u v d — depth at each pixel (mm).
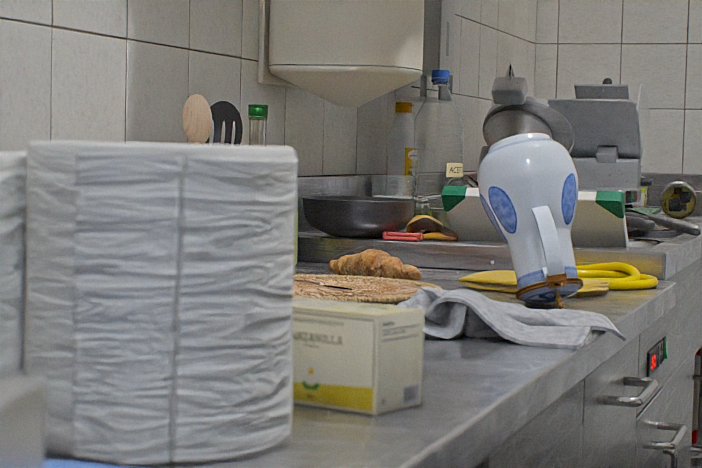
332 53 2403
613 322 1724
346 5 2393
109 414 892
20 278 971
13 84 1754
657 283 2186
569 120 3613
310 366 1112
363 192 2962
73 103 1890
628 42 4471
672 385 2610
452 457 1022
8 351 928
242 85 2406
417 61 2478
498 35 4093
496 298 1969
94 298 895
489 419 1124
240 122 2190
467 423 1066
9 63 1744
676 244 2537
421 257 2452
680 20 4416
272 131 2539
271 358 939
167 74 2143
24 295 983
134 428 889
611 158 3628
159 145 889
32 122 1798
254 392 926
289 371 970
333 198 2627
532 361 1384
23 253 980
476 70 3875
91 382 900
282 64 2537
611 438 1802
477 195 2436
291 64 2577
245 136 2428
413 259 2457
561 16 4536
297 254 2527
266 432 939
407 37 2435
